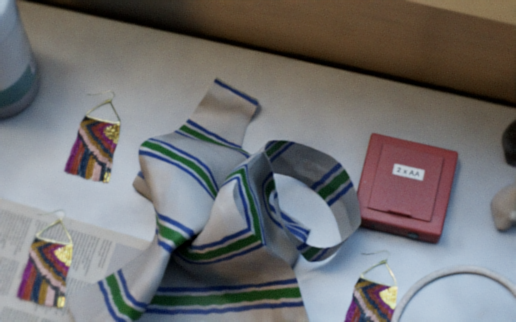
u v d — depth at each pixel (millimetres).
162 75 1433
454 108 1419
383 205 1347
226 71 1435
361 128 1410
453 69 1400
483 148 1402
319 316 1335
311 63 1439
